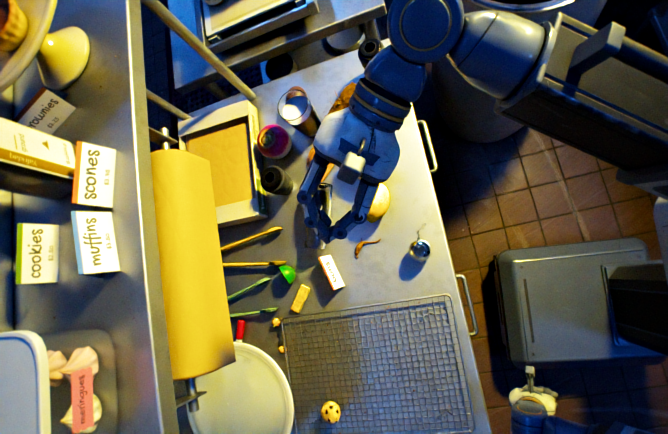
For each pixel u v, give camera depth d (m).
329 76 0.906
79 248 0.414
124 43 0.495
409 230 0.799
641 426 1.323
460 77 1.100
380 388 0.773
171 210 0.549
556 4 0.745
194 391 0.524
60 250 0.479
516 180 1.577
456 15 0.260
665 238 0.533
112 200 0.461
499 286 1.379
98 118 0.490
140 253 0.436
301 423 0.795
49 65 0.498
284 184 0.810
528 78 0.274
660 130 0.272
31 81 0.549
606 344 1.180
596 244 1.270
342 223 0.413
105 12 0.517
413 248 0.740
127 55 0.489
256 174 0.882
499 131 1.394
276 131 0.843
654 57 0.231
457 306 0.749
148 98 0.859
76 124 0.502
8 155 0.389
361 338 0.778
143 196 0.457
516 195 1.569
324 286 0.839
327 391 0.806
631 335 1.073
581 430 0.526
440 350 0.747
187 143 0.970
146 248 0.442
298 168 0.898
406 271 0.789
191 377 0.503
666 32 1.256
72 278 0.466
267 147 0.844
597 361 1.200
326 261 0.821
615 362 1.194
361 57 0.785
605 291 1.198
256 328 0.876
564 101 0.269
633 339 1.083
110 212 0.458
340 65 0.901
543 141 1.564
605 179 1.471
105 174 0.457
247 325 0.884
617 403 1.357
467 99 1.201
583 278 1.226
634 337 1.056
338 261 0.837
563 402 1.413
